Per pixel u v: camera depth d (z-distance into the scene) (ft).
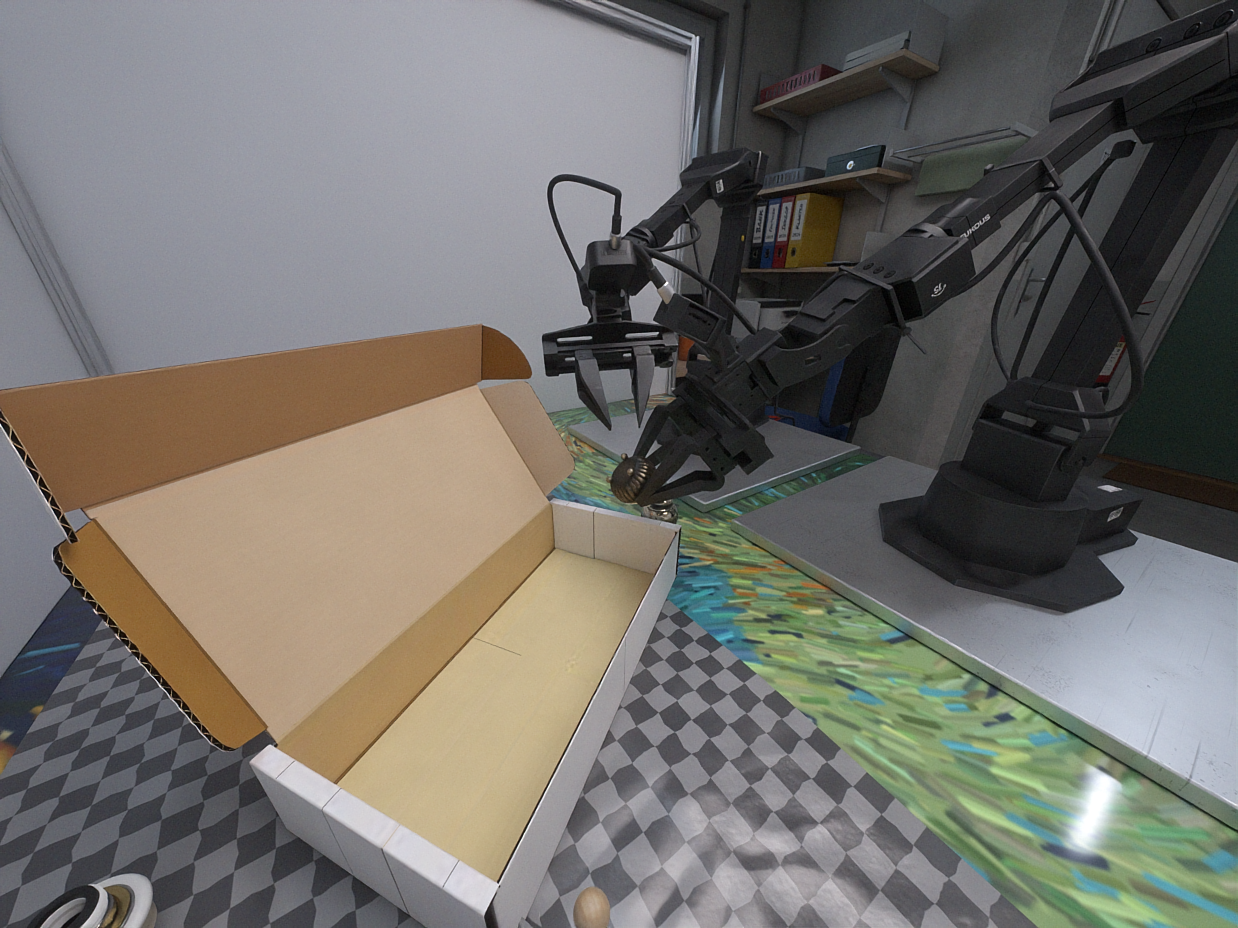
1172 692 1.046
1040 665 1.117
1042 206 1.047
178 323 2.061
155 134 1.824
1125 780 0.911
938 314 6.303
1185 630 1.231
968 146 5.626
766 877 0.757
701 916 0.711
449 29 2.224
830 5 6.621
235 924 0.697
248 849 0.789
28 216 1.684
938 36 5.451
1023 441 1.400
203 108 1.870
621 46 2.704
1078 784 0.903
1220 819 0.839
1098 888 0.749
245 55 1.882
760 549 1.680
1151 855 0.792
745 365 1.158
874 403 5.410
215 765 0.923
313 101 2.046
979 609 1.305
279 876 0.754
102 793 0.874
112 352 1.977
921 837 0.813
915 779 0.910
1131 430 8.774
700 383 1.256
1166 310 7.877
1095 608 1.312
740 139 7.197
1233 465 7.827
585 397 1.520
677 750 0.960
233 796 0.868
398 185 2.336
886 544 1.622
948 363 6.329
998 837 0.816
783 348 1.146
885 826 0.829
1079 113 1.043
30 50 1.596
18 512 1.328
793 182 6.809
